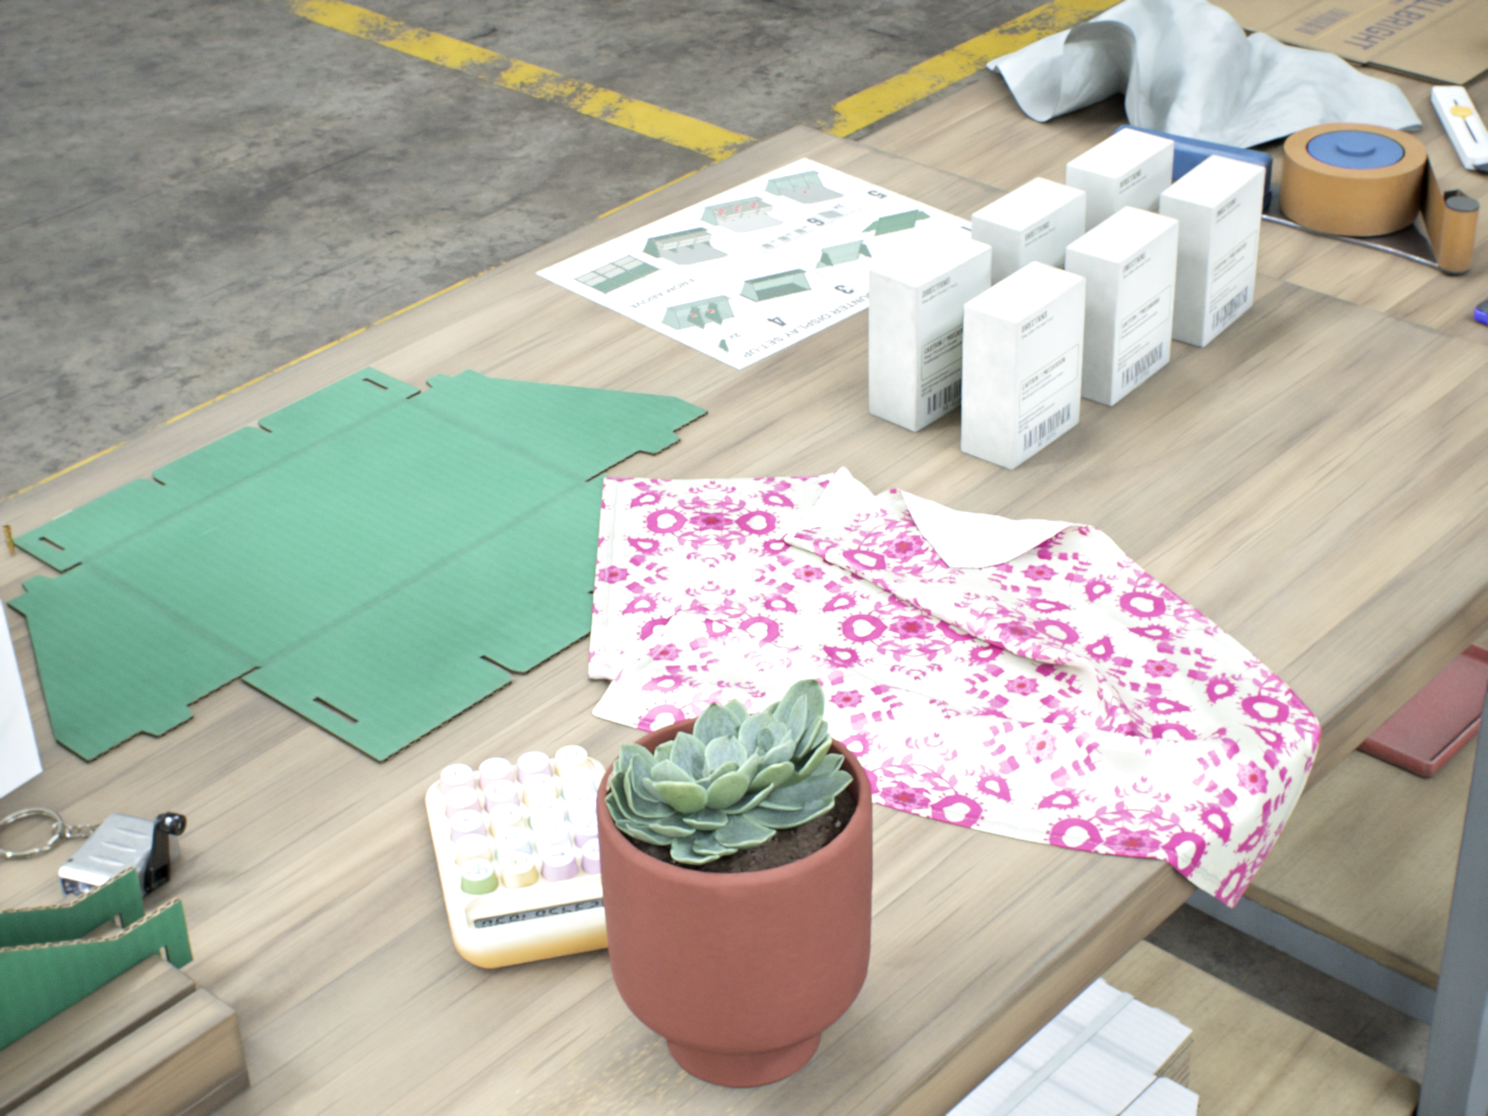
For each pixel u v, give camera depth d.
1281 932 2.170
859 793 1.067
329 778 1.318
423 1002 1.171
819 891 1.038
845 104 4.223
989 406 1.551
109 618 1.448
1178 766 1.284
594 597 1.449
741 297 1.775
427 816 1.289
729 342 1.718
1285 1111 1.940
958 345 1.607
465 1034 1.152
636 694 1.365
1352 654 1.385
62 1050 1.084
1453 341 1.689
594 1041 1.145
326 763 1.329
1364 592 1.437
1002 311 1.519
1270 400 1.629
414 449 1.602
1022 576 1.460
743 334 1.727
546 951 1.185
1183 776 1.285
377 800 1.301
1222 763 1.287
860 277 1.796
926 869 1.241
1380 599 1.430
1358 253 1.896
